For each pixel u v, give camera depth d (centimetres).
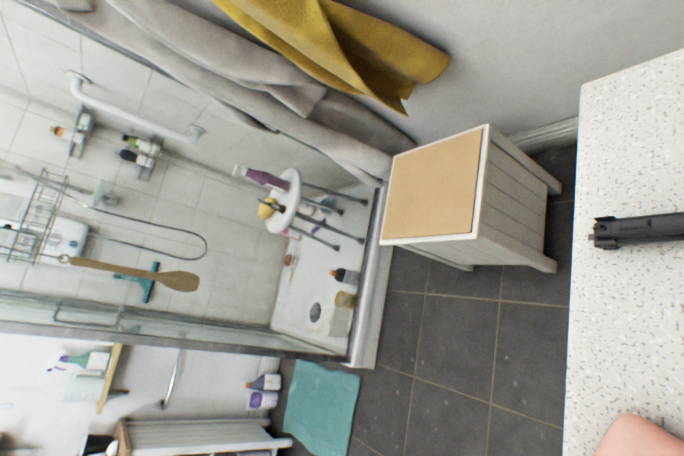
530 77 92.4
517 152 97.9
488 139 87.8
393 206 108.1
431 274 147.3
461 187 88.9
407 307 152.8
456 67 93.9
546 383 102.3
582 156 29.1
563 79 90.9
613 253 25.5
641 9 69.4
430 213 95.0
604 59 82.5
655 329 22.6
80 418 166.0
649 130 25.8
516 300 115.9
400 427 138.7
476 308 126.6
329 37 73.2
